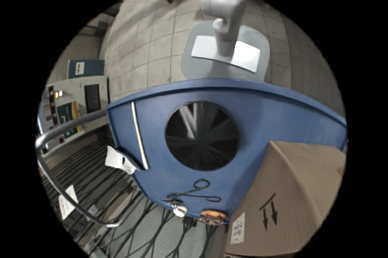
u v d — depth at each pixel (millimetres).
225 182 179
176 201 273
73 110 521
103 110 196
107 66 858
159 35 514
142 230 1469
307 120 69
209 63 357
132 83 867
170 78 726
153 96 147
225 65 338
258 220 79
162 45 574
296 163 55
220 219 213
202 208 270
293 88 378
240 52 271
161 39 538
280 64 344
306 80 261
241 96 105
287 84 395
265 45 198
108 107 191
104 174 1744
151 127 180
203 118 114
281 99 82
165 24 427
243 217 136
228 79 90
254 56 255
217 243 1299
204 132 122
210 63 356
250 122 115
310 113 61
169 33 489
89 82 635
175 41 531
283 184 60
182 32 466
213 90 114
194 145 136
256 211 97
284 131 97
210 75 386
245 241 76
